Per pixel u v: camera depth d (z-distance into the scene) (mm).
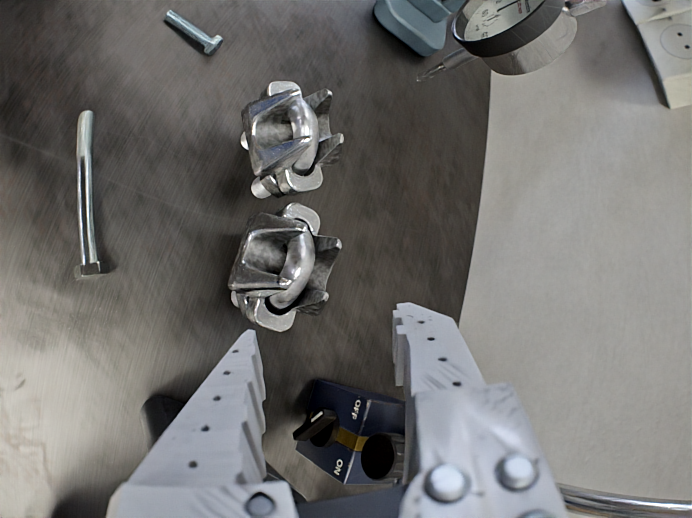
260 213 151
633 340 177
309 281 164
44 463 117
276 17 223
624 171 218
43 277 135
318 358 224
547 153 291
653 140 198
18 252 126
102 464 139
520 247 285
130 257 164
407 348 92
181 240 181
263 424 84
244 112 156
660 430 134
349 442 173
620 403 167
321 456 185
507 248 296
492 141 357
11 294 122
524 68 121
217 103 197
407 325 98
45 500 110
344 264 241
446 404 53
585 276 225
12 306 122
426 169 296
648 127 204
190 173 186
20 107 124
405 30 280
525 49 112
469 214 326
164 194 177
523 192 302
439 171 305
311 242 153
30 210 131
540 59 114
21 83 122
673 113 182
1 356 114
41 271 134
